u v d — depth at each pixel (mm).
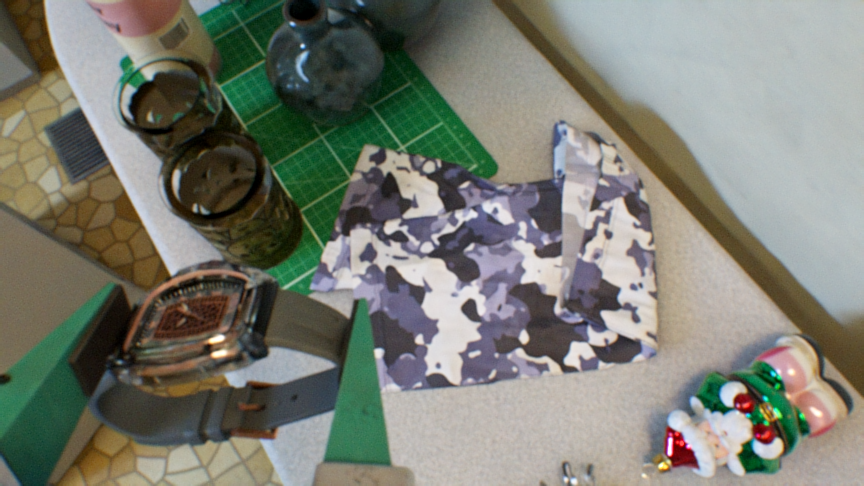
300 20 494
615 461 443
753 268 537
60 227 1552
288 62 503
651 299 471
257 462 1314
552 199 498
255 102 573
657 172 584
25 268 986
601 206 490
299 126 560
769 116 421
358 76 506
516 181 527
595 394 460
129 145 570
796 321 526
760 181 466
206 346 184
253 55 592
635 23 488
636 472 439
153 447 1342
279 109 568
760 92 416
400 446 458
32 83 1715
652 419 451
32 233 966
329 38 497
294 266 512
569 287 486
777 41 380
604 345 470
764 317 471
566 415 457
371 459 155
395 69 574
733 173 488
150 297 211
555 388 464
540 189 503
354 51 504
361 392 172
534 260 487
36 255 993
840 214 415
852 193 397
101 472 1331
